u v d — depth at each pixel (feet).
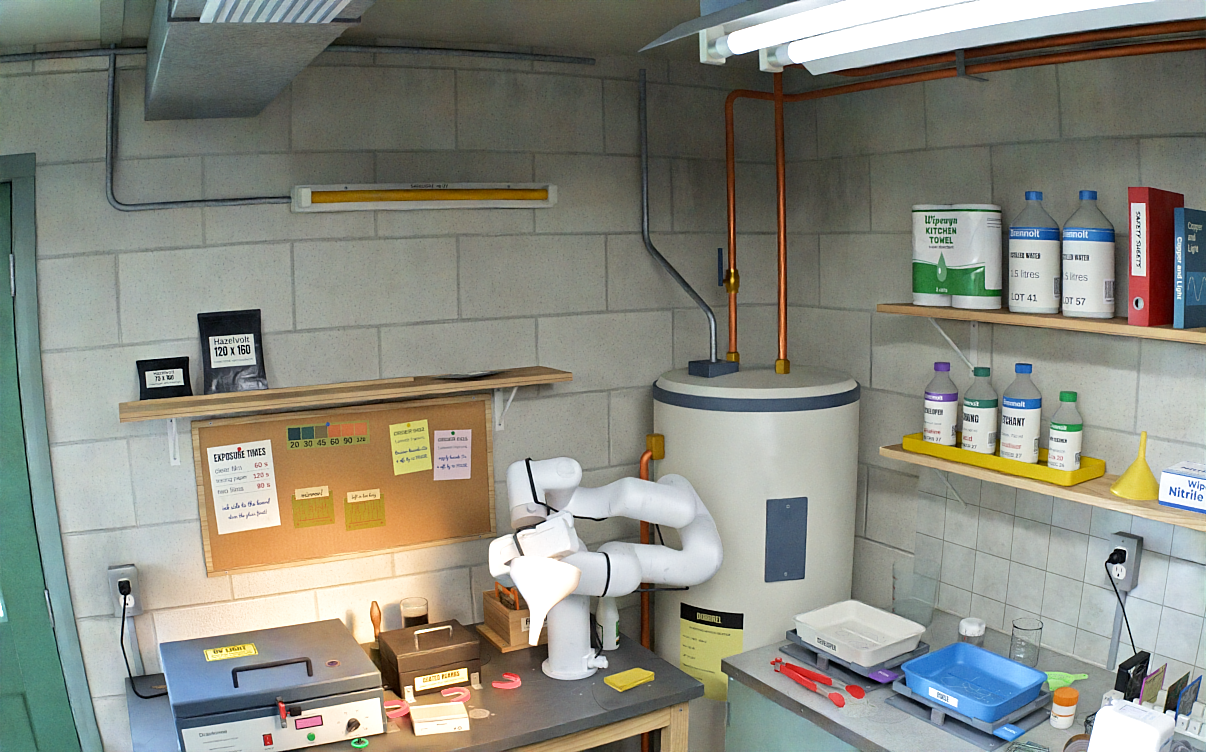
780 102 7.203
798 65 7.261
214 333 6.487
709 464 7.197
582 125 7.809
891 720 5.580
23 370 5.820
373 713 5.755
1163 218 4.952
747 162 8.675
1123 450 5.795
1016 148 6.375
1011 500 6.691
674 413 7.400
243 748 5.341
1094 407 5.997
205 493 6.591
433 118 7.175
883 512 7.966
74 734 6.211
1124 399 5.766
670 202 8.312
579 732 6.253
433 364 7.416
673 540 7.552
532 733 5.934
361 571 7.297
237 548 6.749
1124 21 2.521
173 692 5.255
